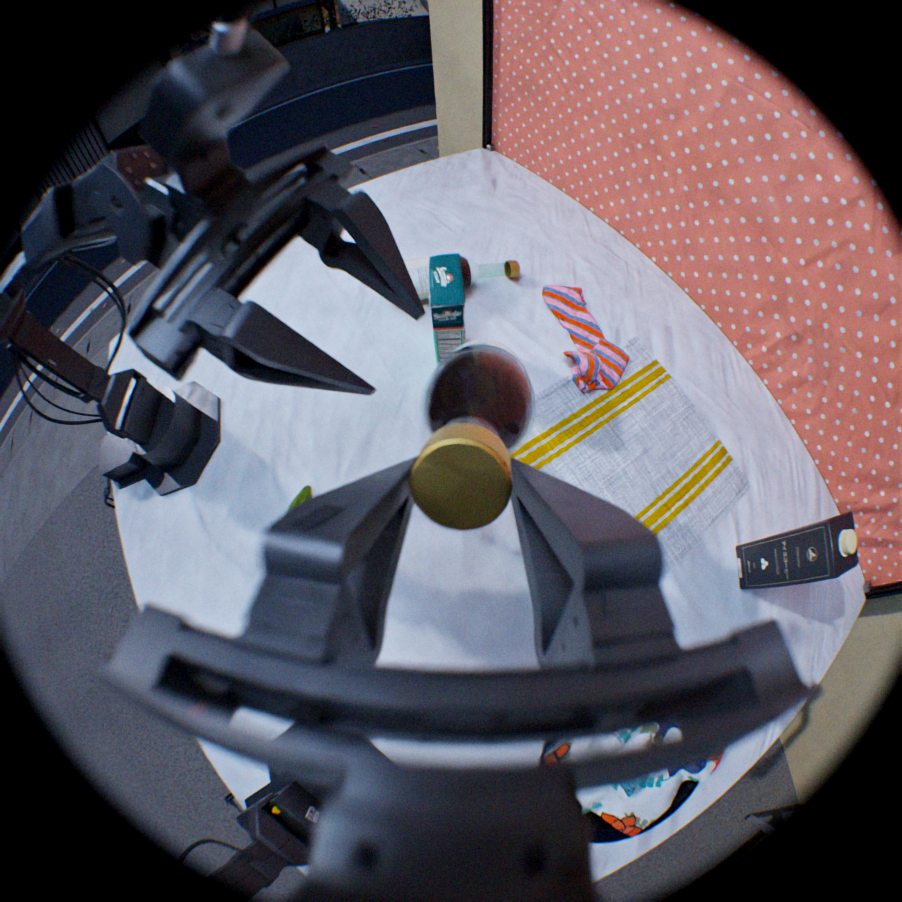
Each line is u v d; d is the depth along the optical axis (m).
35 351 0.222
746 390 0.539
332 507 0.087
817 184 0.225
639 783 0.320
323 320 0.607
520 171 0.776
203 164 0.098
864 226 0.189
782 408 0.521
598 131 0.522
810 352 0.407
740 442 0.505
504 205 0.714
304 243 0.694
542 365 0.559
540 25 0.372
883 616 0.359
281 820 0.222
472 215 0.700
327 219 0.163
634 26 0.247
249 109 0.087
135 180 0.109
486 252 0.653
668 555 0.451
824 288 0.322
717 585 0.430
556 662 0.082
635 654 0.057
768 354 0.502
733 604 0.417
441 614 0.440
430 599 0.447
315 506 0.088
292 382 0.172
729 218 0.420
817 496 0.461
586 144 0.574
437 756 0.370
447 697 0.053
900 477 0.275
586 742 0.346
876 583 0.349
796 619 0.391
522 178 0.762
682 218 0.511
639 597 0.068
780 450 0.496
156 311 0.120
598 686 0.053
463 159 0.806
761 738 0.321
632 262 0.646
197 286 0.143
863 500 0.375
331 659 0.061
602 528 0.078
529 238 0.668
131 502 0.499
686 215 0.499
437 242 0.668
